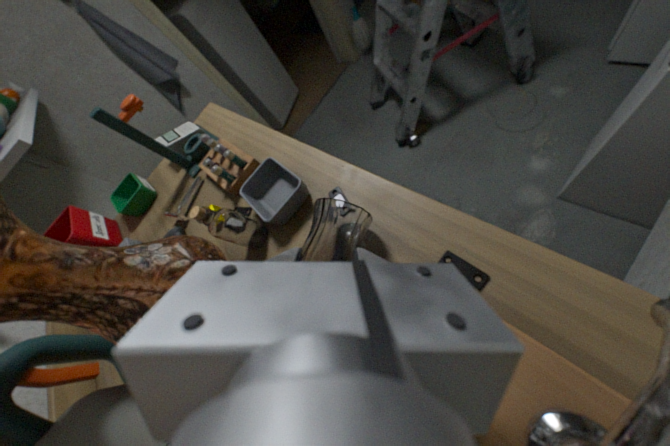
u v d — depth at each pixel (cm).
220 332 7.1
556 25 123.6
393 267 10.6
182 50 107.4
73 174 95.8
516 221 96.7
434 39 89.3
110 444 18.1
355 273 9.6
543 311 18.2
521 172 103.1
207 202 42.8
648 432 9.8
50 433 18.7
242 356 6.8
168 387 7.1
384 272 10.2
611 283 17.3
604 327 16.6
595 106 101.2
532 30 128.5
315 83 196.2
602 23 113.8
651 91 49.1
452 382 7.5
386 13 102.8
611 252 81.6
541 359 15.2
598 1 119.0
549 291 18.5
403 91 111.8
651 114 52.4
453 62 142.8
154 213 49.3
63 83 88.0
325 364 5.5
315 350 5.9
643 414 10.1
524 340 15.8
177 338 6.9
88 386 35.4
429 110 136.5
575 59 112.6
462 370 7.3
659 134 54.7
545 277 18.9
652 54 93.2
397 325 7.6
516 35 99.5
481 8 111.3
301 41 234.6
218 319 7.6
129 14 91.9
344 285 9.3
